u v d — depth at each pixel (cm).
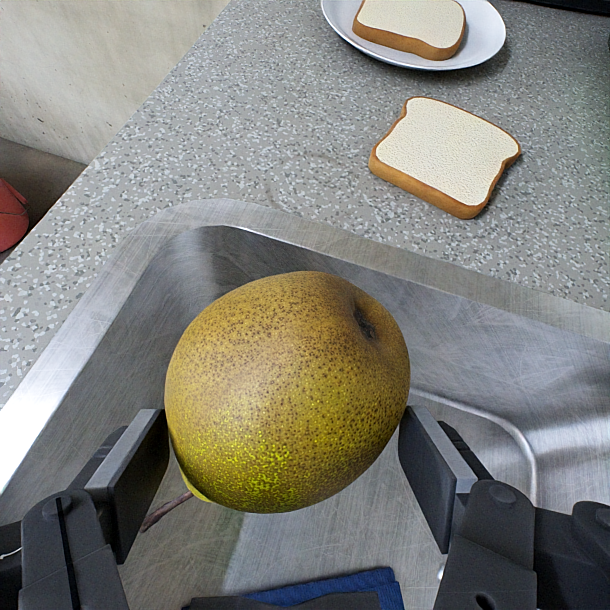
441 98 36.3
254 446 9.0
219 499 10.3
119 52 100.6
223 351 9.8
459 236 28.1
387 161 29.3
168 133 30.5
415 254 26.7
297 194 28.6
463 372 33.6
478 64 39.8
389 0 40.7
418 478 10.7
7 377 20.3
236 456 9.1
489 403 37.0
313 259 26.9
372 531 32.8
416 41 37.5
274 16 40.7
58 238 24.8
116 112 118.9
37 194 138.0
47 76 115.5
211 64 35.5
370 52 35.3
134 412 28.5
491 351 29.6
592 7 45.9
